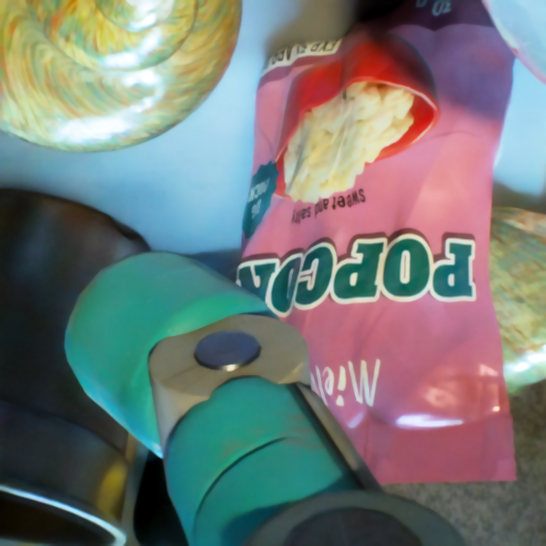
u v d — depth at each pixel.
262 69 0.426
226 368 0.127
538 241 0.471
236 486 0.109
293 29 0.399
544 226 0.473
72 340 0.149
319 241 0.347
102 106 0.341
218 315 0.138
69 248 0.555
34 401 0.514
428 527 0.098
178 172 0.517
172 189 0.534
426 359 0.309
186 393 0.124
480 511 0.547
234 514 0.106
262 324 0.136
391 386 0.312
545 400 0.564
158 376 0.127
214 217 0.554
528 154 0.445
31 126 0.349
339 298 0.330
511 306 0.465
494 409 0.300
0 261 0.543
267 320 0.137
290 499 0.104
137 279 0.146
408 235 0.328
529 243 0.472
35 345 0.526
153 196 0.545
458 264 0.321
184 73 0.342
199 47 0.339
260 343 0.132
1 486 0.484
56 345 0.531
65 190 0.558
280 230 0.367
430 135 0.333
